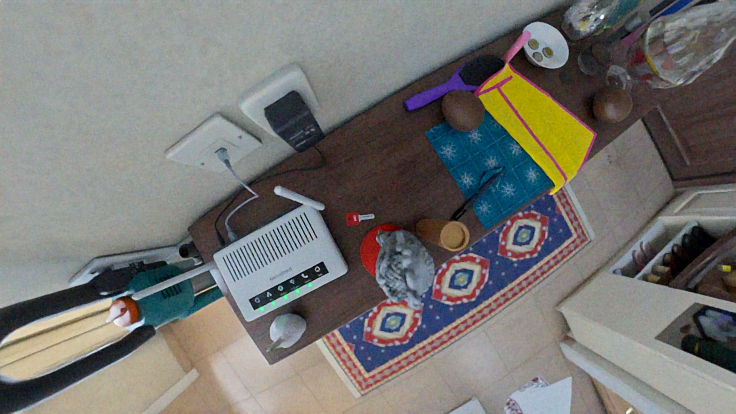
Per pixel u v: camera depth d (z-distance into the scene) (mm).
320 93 237
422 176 321
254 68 157
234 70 148
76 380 169
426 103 314
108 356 199
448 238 208
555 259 1244
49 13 66
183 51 112
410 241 217
